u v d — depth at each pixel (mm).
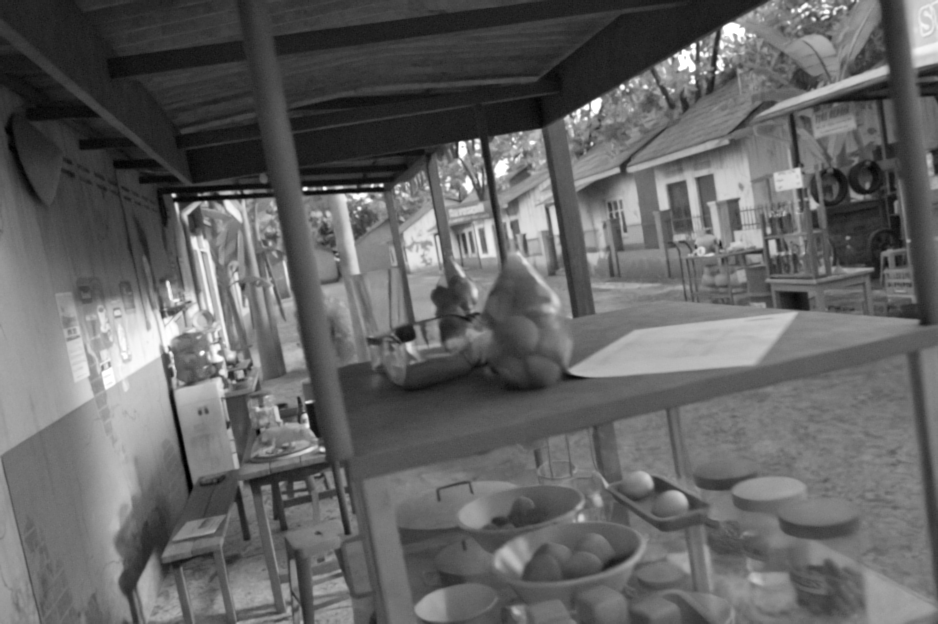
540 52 2312
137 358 5480
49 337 3689
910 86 795
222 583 4124
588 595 911
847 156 14448
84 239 4676
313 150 2529
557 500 1332
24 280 3498
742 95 14281
